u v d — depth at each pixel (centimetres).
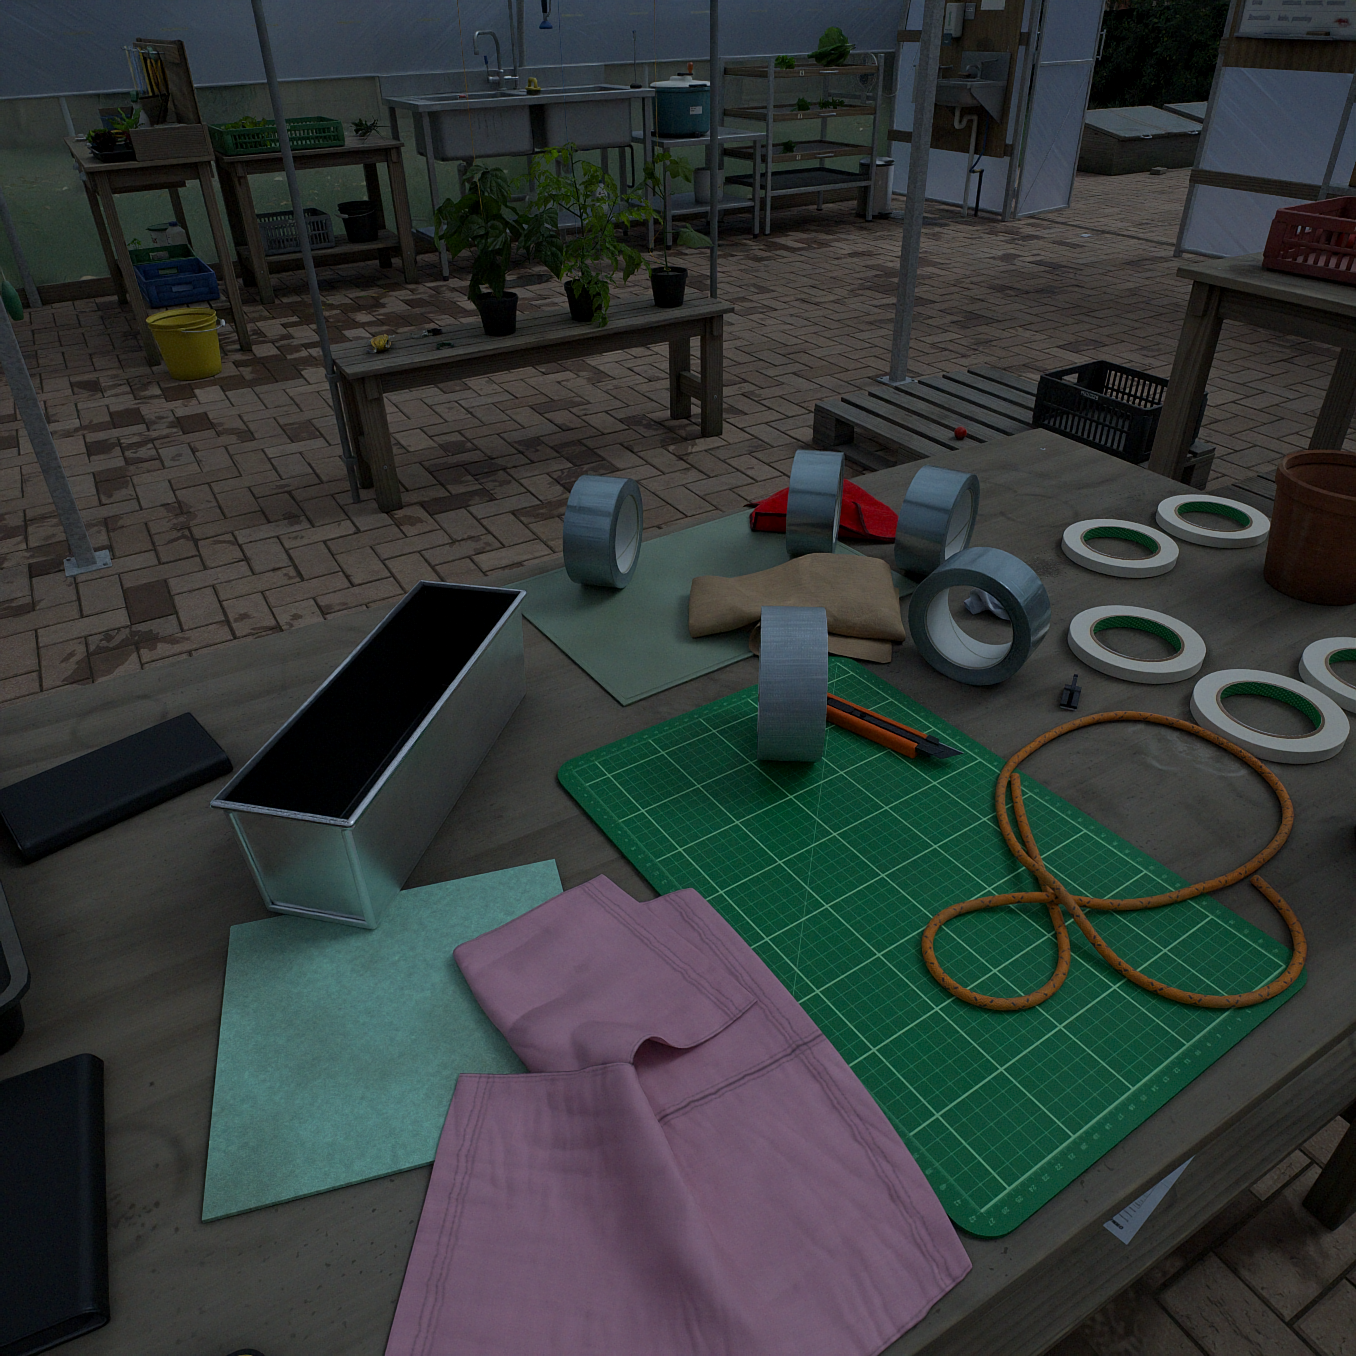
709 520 117.4
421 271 599.1
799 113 641.5
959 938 64.4
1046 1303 97.2
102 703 88.5
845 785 77.1
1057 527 114.4
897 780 77.4
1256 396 390.6
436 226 285.5
